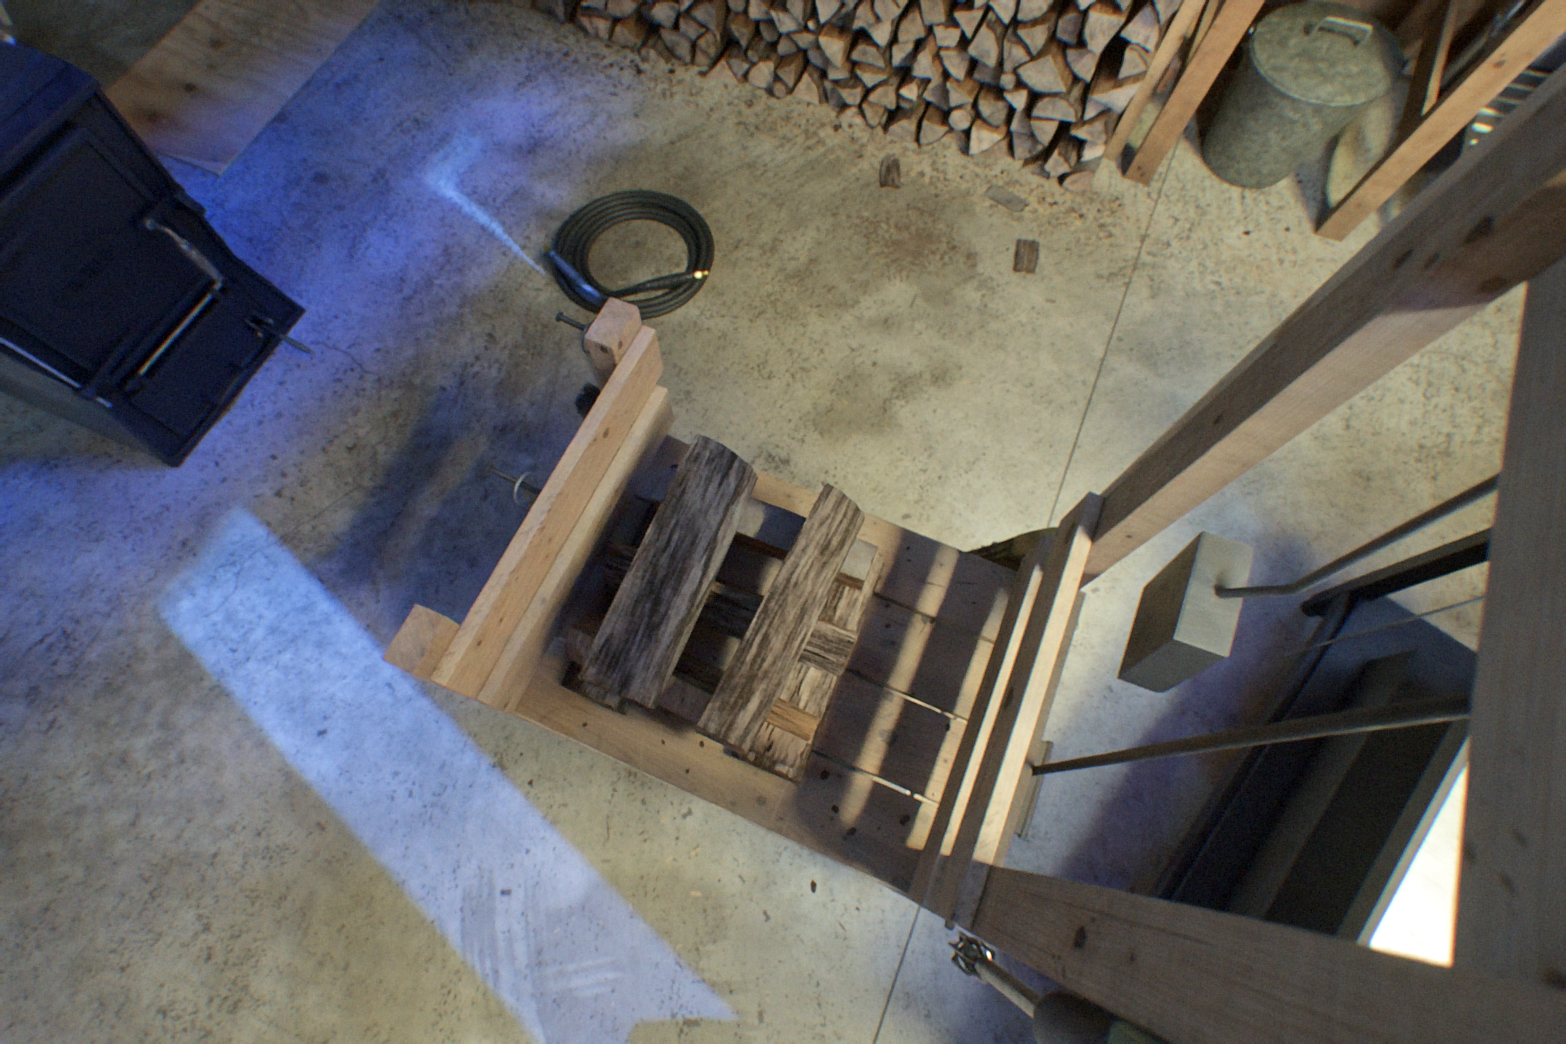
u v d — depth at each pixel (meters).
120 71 1.998
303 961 1.264
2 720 1.405
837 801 0.941
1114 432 1.629
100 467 1.591
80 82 1.200
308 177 1.880
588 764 1.379
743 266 1.786
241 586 1.498
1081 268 1.787
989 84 1.790
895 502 1.568
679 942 1.275
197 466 1.593
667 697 0.902
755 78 1.971
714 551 0.905
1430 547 1.536
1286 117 1.665
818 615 0.904
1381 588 1.308
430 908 1.292
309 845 1.328
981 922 0.643
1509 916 0.264
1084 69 1.642
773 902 1.298
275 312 1.672
